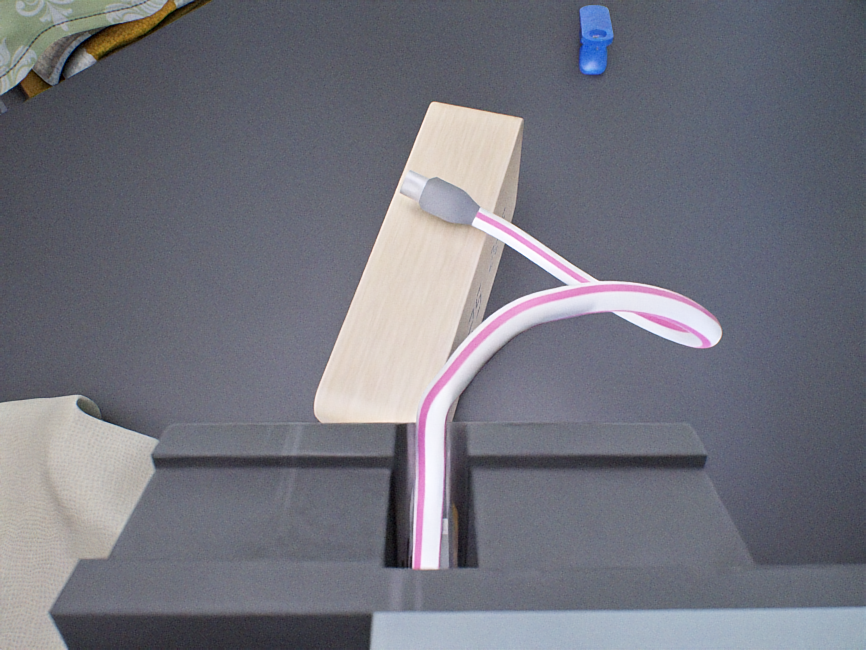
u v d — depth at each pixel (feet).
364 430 0.218
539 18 1.268
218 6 1.338
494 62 1.223
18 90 2.561
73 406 0.817
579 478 0.208
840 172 1.071
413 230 0.791
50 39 1.311
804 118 1.124
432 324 0.734
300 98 1.211
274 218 1.094
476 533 0.187
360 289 0.759
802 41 1.204
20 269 1.079
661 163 1.099
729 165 1.089
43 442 0.809
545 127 1.147
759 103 1.144
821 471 0.863
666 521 0.192
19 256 1.090
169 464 0.209
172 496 0.199
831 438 0.882
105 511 0.766
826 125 1.115
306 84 1.226
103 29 1.861
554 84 1.190
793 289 0.983
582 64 1.186
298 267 1.049
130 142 1.188
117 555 0.179
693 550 0.182
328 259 1.053
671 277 1.003
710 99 1.154
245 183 1.130
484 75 1.210
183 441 0.212
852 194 1.051
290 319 1.009
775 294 0.981
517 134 0.849
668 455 0.209
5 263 1.086
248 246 1.072
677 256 1.019
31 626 0.785
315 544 0.183
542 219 1.063
